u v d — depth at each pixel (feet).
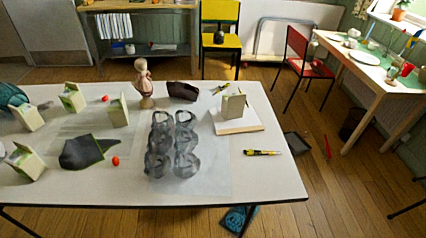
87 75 8.575
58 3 7.222
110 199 2.124
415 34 3.704
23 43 8.385
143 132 2.872
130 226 4.213
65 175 2.289
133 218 4.346
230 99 2.850
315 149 6.077
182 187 2.292
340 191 5.045
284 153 2.719
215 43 6.787
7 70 8.799
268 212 4.611
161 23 8.955
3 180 2.163
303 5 7.994
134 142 2.731
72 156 2.371
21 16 7.456
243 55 9.301
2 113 3.015
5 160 2.013
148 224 4.277
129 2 6.975
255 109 3.364
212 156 2.632
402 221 4.447
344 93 8.506
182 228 4.267
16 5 7.159
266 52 9.398
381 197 4.924
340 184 5.199
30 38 8.103
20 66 9.102
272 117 3.241
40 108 3.145
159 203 2.137
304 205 4.752
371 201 4.840
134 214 4.414
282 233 4.267
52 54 8.661
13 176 2.214
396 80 4.606
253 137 2.907
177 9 8.598
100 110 3.172
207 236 4.172
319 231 4.295
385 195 4.968
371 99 6.794
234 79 7.990
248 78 8.851
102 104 3.283
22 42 8.349
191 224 4.349
